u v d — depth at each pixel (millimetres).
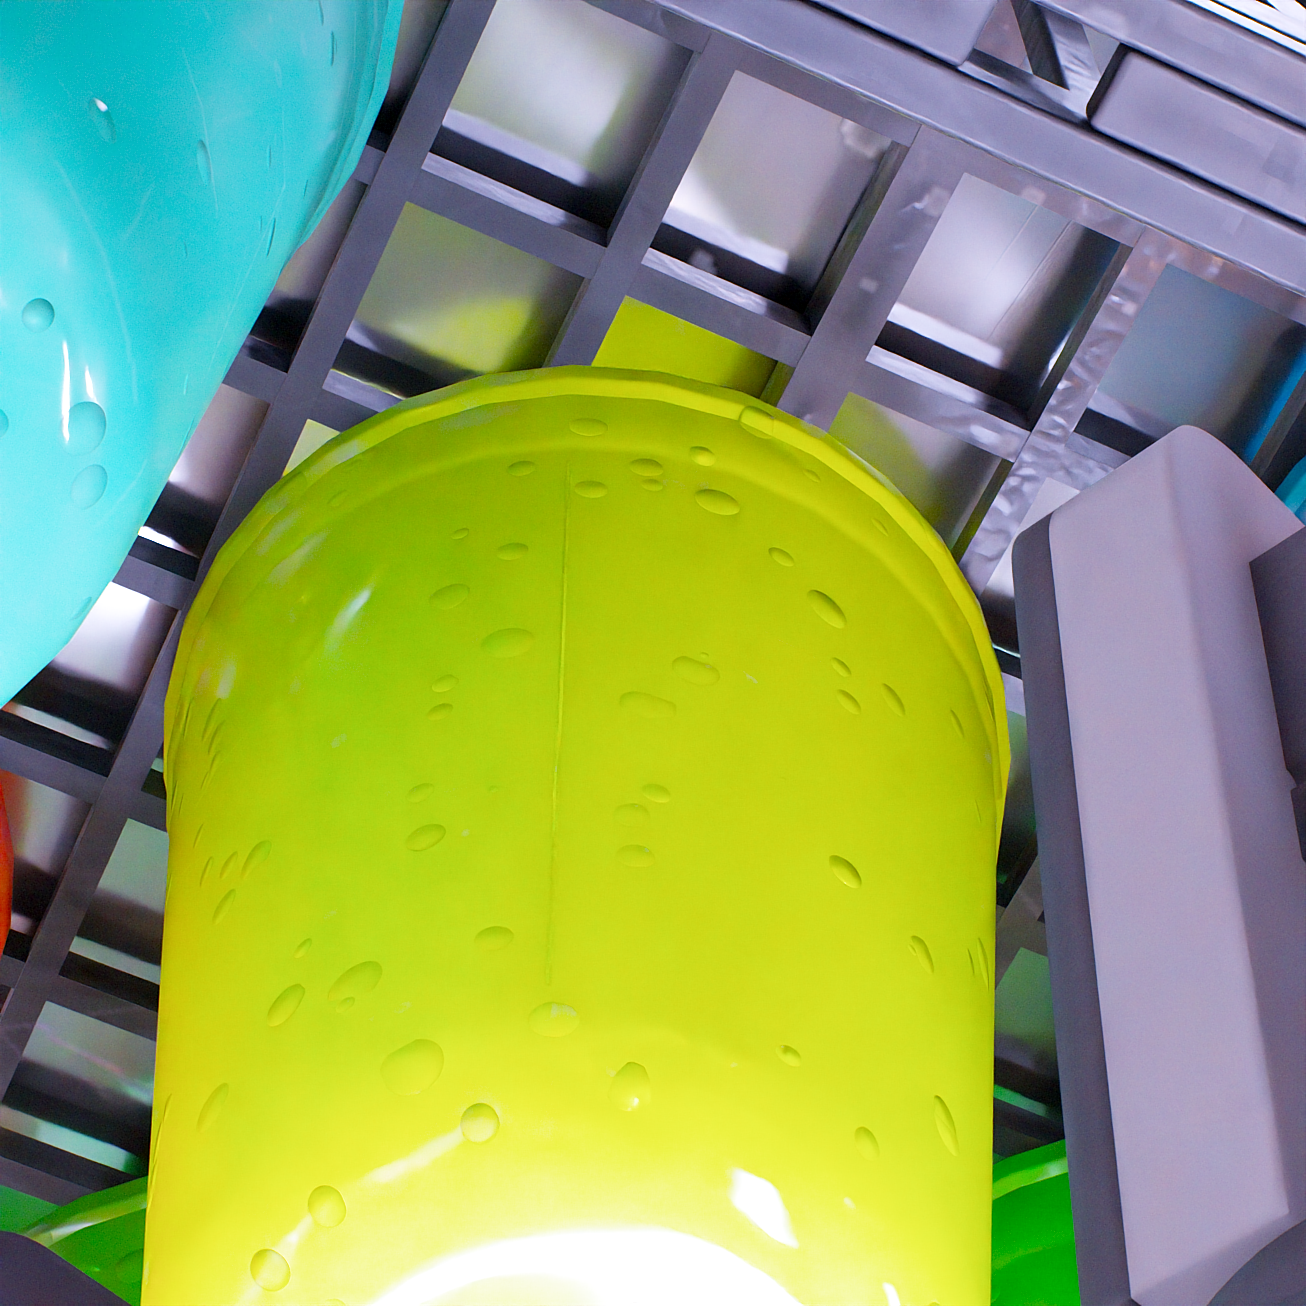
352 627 263
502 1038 216
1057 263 291
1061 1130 326
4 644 198
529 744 242
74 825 315
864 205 286
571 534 265
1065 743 109
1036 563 116
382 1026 219
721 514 272
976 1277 227
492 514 269
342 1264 216
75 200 189
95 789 305
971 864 265
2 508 192
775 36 177
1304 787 106
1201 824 102
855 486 287
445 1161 213
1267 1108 92
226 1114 224
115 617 306
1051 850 106
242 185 217
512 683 249
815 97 276
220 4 218
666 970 222
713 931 227
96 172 191
